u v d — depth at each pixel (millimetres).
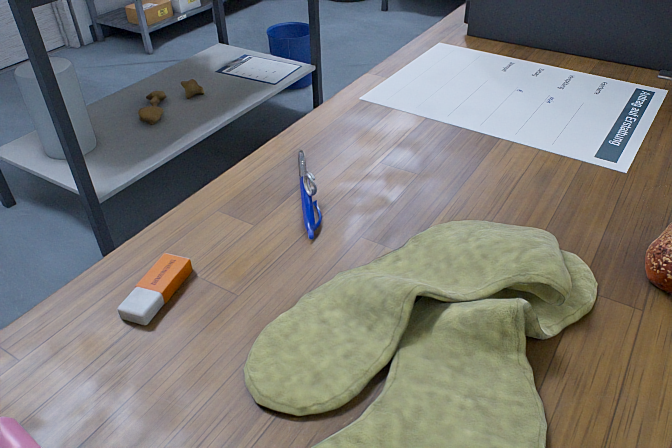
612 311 394
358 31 3559
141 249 455
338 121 620
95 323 393
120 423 331
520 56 755
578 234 461
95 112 2254
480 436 312
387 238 461
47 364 366
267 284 421
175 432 326
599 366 358
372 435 314
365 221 479
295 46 2759
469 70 720
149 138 2082
